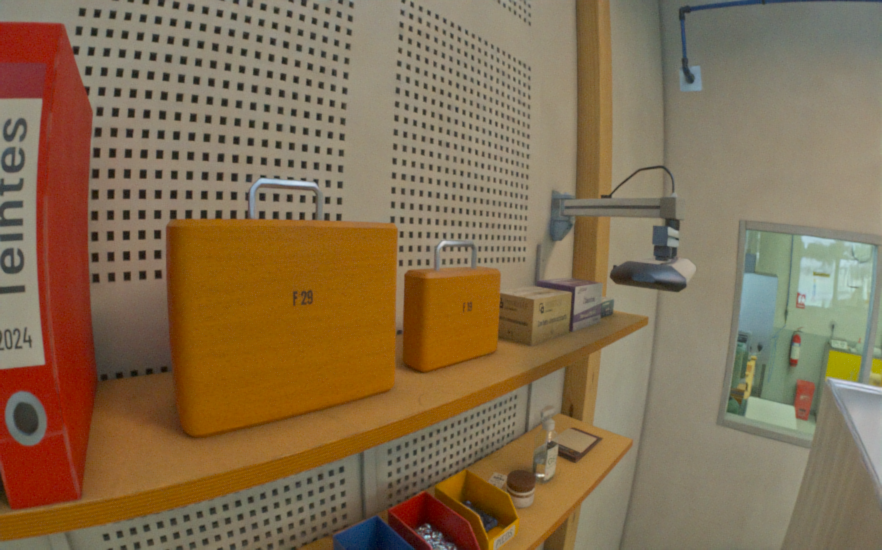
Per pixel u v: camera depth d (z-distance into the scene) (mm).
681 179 2069
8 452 170
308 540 710
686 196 2054
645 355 2146
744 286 4199
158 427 352
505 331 825
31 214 183
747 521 1765
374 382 504
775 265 4777
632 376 2002
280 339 407
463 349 657
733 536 1820
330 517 746
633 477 2333
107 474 256
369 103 729
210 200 541
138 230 473
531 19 1075
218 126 535
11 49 151
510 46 1014
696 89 1942
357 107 711
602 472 988
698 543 1983
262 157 602
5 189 165
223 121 550
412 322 610
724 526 1869
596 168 1267
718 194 1912
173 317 335
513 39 1021
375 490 809
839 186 1394
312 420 428
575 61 1277
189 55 483
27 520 175
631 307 1865
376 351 502
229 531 601
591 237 1297
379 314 500
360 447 417
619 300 1729
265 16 559
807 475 1067
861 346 3659
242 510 608
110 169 430
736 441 1853
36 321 191
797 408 4293
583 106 1283
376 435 432
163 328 503
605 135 1272
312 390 440
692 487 2040
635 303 1907
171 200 497
